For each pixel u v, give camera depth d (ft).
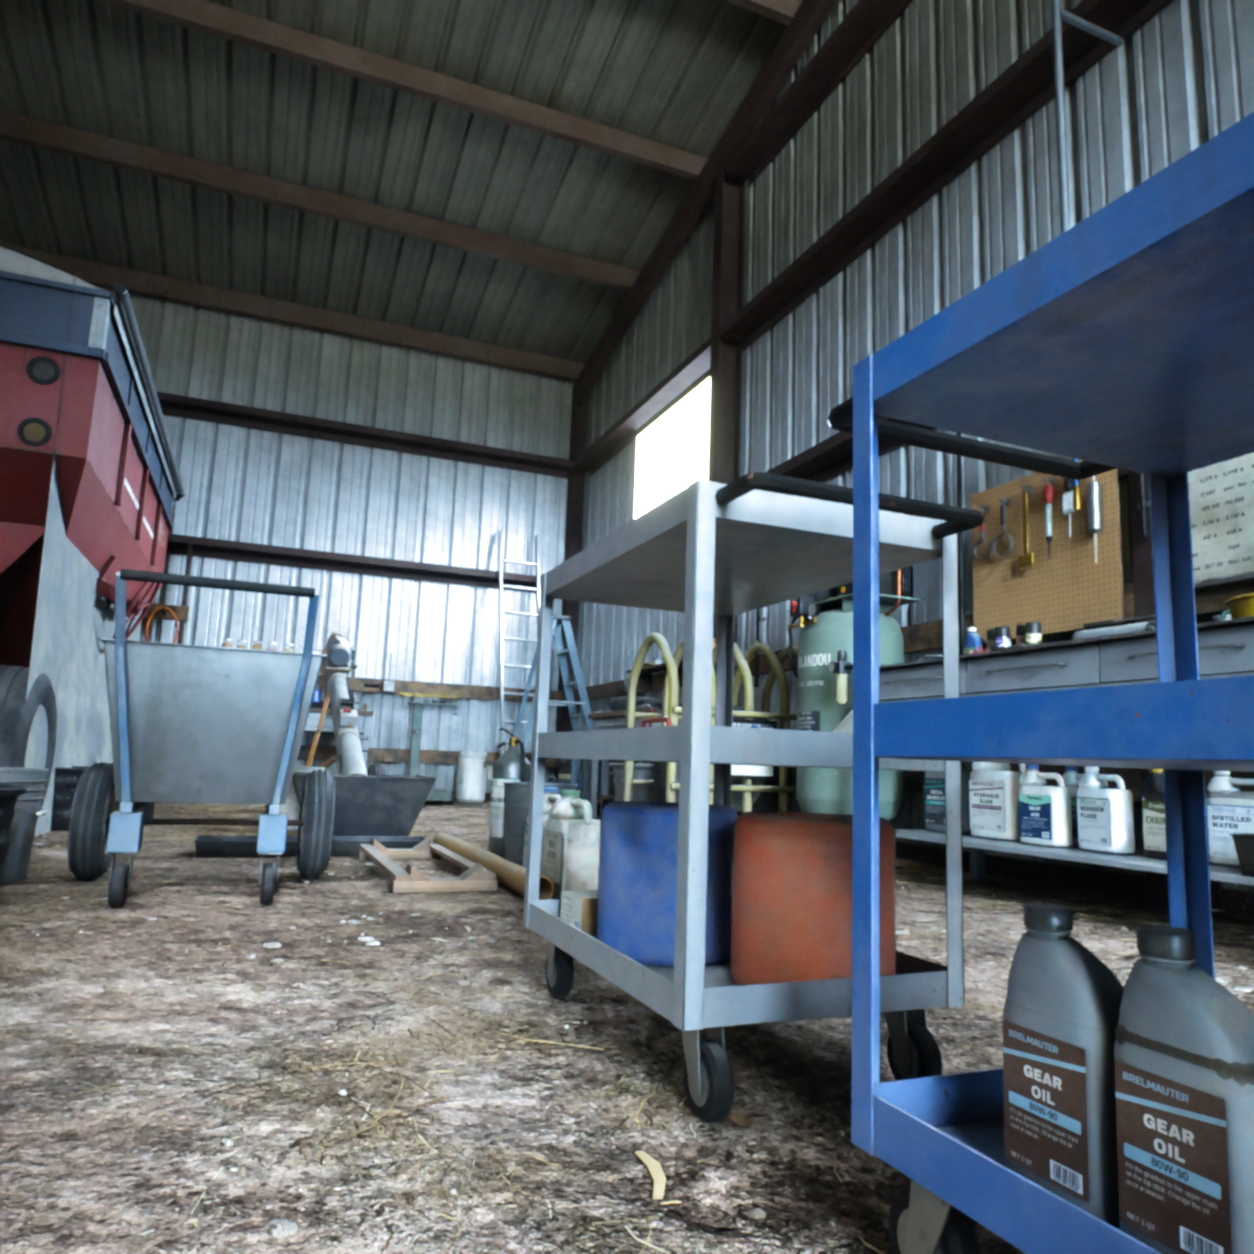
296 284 30.359
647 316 30.246
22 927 7.383
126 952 6.653
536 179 26.485
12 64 22.425
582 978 6.407
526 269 30.065
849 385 18.874
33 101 23.324
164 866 11.467
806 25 20.536
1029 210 14.546
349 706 21.147
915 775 14.915
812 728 14.039
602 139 24.693
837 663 13.256
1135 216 2.077
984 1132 2.784
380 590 31.421
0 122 23.443
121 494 16.599
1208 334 2.425
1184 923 3.342
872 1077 2.652
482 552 32.974
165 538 24.528
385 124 24.598
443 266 29.768
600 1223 3.005
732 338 23.319
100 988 5.646
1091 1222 1.949
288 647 30.104
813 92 20.864
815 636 14.216
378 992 5.823
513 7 21.512
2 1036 4.650
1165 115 12.356
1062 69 11.673
